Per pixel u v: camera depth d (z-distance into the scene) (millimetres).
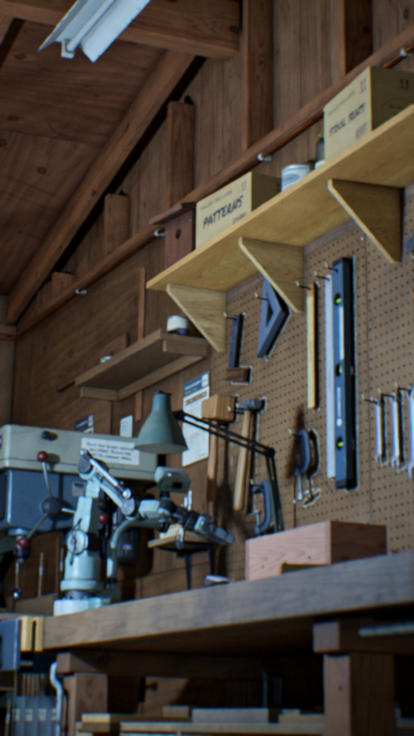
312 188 3722
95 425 5571
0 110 5566
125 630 3346
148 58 5358
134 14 3991
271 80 4778
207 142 5213
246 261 4306
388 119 3468
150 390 5137
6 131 5683
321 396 3949
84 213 5969
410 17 4024
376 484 3630
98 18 4018
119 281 5574
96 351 5646
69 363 5979
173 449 3859
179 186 5250
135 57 5348
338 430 3773
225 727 2941
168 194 5235
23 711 5560
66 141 5766
